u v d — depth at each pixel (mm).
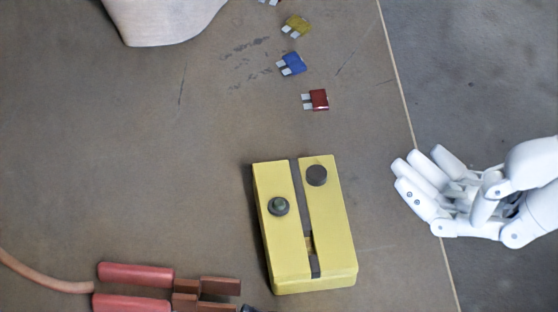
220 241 1165
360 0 1311
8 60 1266
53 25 1289
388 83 1258
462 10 2530
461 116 2401
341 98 1248
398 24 2510
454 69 2456
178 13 1259
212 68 1264
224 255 1158
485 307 2199
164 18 1258
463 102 2417
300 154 1214
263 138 1223
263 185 1164
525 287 2219
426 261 1157
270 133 1226
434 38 2494
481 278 2227
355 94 1251
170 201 1186
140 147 1216
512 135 2380
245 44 1280
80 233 1167
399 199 1190
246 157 1212
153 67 1264
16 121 1229
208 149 1216
